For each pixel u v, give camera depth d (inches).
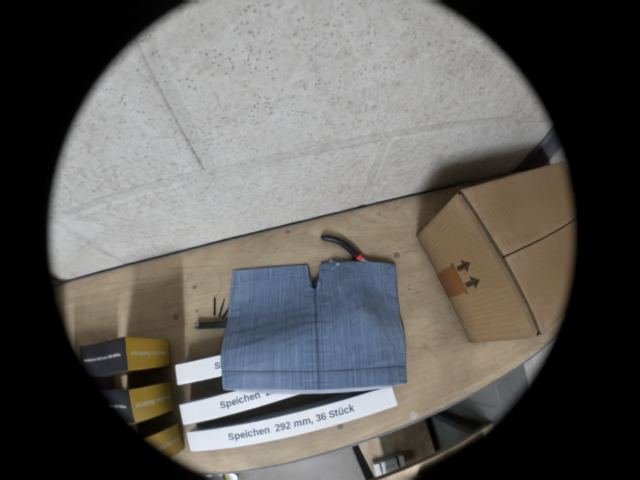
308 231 18.26
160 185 11.40
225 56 7.07
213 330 15.09
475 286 13.09
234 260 17.21
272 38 6.97
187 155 10.23
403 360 13.66
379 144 13.24
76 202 10.19
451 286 15.36
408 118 11.91
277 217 17.43
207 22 5.95
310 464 55.80
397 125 12.19
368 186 17.19
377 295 15.53
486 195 12.32
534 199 12.29
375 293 15.58
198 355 14.38
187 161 10.54
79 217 11.14
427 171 17.38
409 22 7.34
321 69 8.42
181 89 7.57
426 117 12.14
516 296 10.32
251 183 13.24
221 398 12.21
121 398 9.46
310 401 13.36
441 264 15.92
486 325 12.79
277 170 12.88
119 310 15.43
